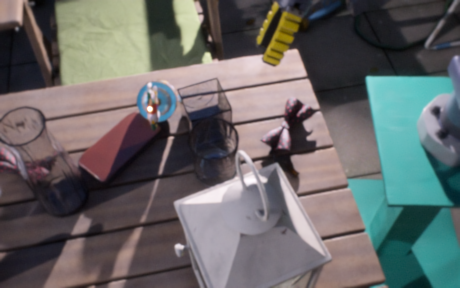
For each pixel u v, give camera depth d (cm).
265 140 83.9
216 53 141.2
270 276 51.0
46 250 75.9
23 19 123.8
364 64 194.6
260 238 49.7
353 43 201.3
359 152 171.0
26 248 77.4
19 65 197.1
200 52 134.0
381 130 103.9
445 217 155.0
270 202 48.8
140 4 145.6
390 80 111.7
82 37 138.0
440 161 99.3
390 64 194.7
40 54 129.6
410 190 95.6
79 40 137.3
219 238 51.1
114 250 75.7
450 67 91.9
